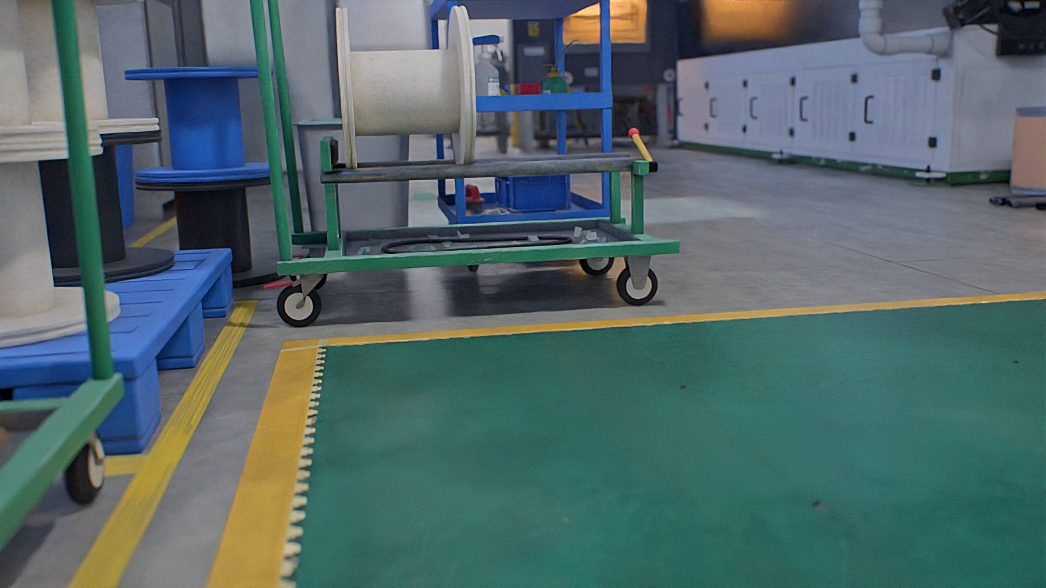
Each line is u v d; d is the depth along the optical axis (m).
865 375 1.737
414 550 1.113
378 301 2.526
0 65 1.556
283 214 2.176
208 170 2.733
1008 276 2.610
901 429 1.459
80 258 1.256
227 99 2.778
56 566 1.114
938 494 1.225
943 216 3.829
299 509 1.235
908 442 1.406
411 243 2.577
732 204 4.448
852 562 1.056
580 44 8.886
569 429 1.500
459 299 2.522
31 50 1.988
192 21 5.683
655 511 1.198
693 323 2.163
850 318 2.167
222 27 6.911
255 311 2.449
